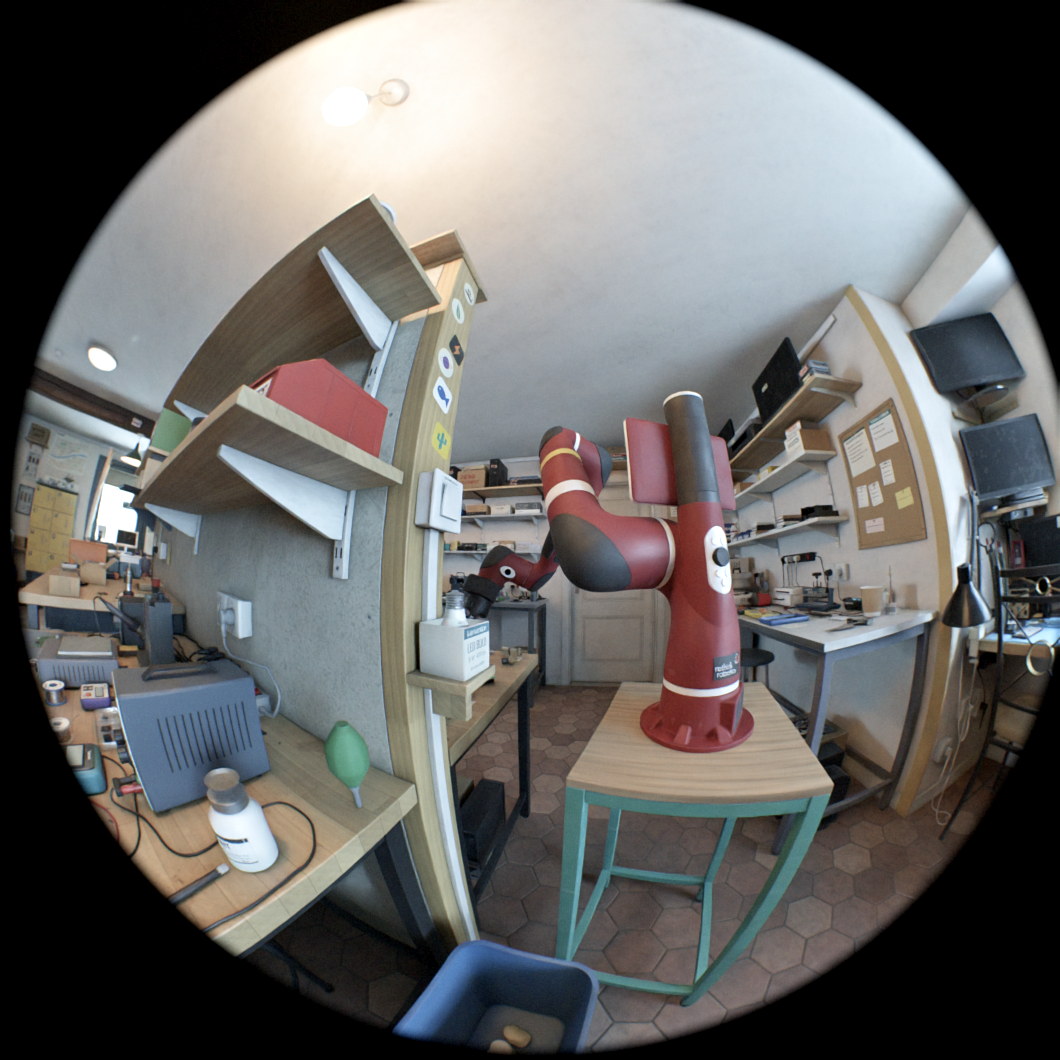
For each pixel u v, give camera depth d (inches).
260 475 9.51
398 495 14.94
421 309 17.01
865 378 29.42
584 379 70.55
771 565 71.30
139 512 29.04
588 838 29.20
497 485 109.32
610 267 37.64
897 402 23.40
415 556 14.99
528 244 33.84
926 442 18.80
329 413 9.60
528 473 121.40
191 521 21.29
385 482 13.86
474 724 19.82
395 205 23.94
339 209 21.62
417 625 14.60
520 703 38.81
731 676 14.17
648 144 16.20
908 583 23.36
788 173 13.13
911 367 20.30
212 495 14.30
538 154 19.16
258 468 9.38
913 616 18.62
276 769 8.67
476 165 20.20
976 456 12.87
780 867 5.38
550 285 42.26
